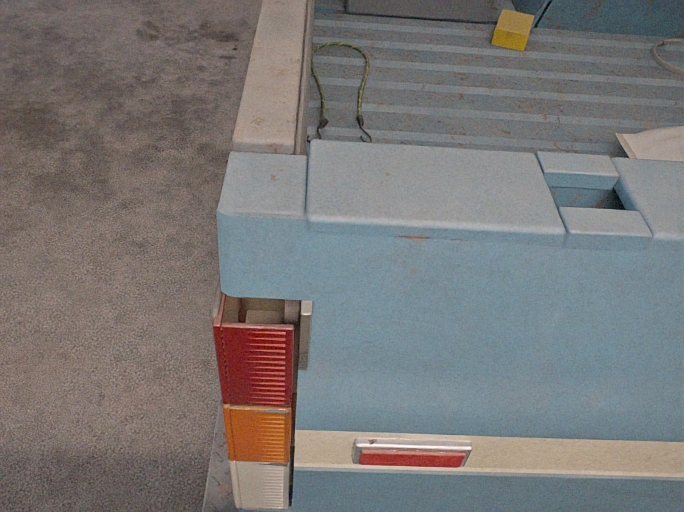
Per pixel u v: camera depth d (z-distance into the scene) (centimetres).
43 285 163.1
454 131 120.8
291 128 46.0
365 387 48.9
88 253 172.1
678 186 44.4
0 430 135.7
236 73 241.4
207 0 278.9
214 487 79.8
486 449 55.4
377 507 64.0
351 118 121.3
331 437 53.7
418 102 127.8
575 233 40.0
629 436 52.7
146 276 168.9
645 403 50.4
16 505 125.6
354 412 50.1
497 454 56.1
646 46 158.5
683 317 44.9
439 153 45.1
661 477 59.3
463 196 41.6
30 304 158.7
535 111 128.8
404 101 127.6
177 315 161.4
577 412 50.4
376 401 49.3
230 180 41.5
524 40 147.1
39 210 181.1
